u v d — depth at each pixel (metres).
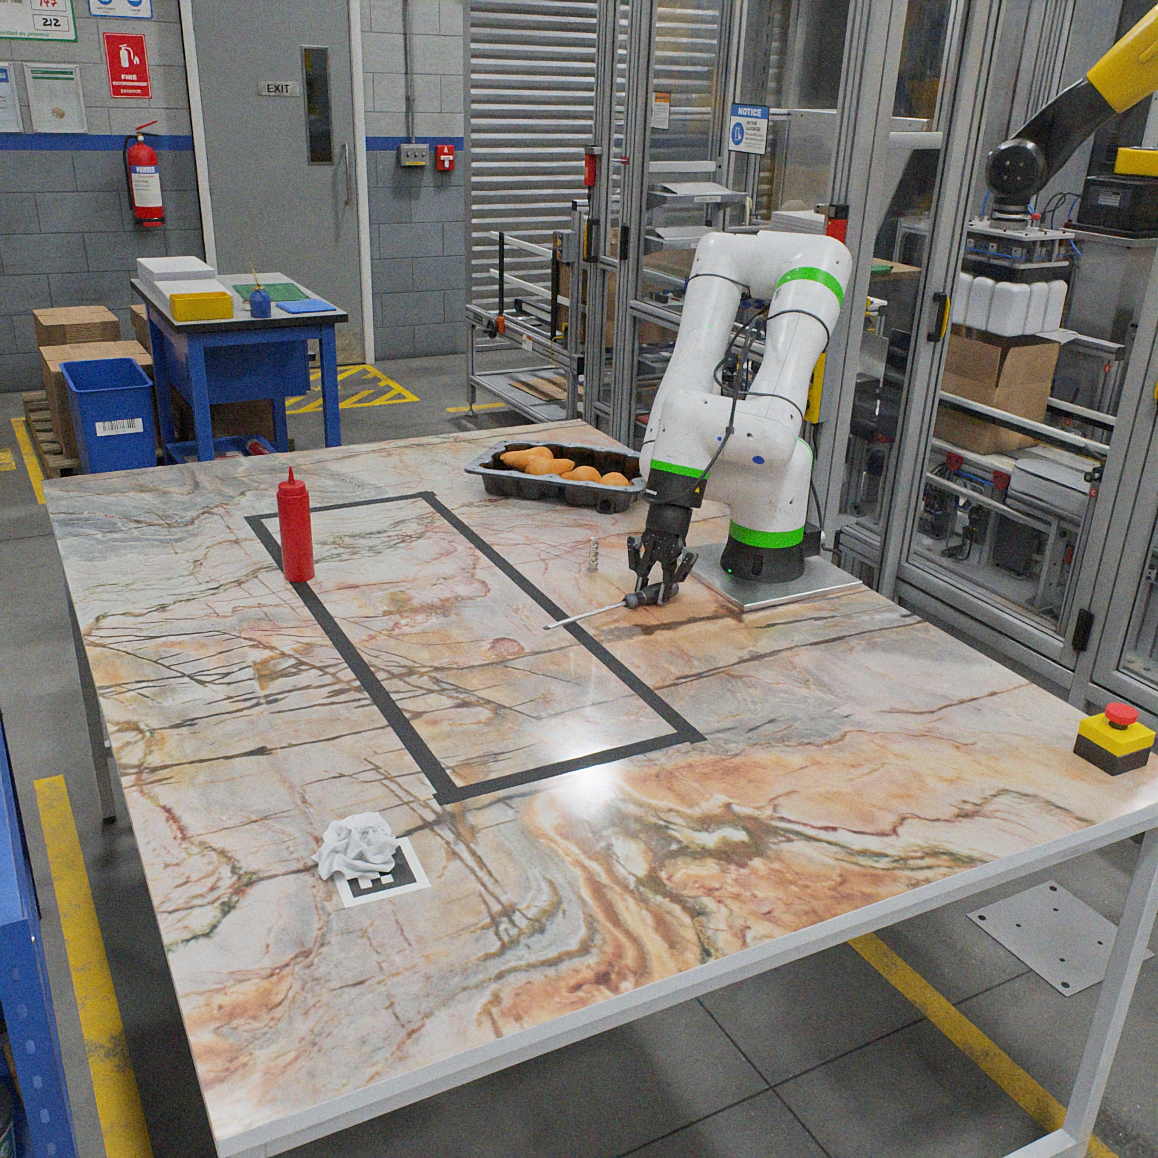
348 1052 1.092
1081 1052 2.270
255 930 1.238
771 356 1.999
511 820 1.431
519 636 1.887
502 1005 1.152
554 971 1.197
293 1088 1.053
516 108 7.032
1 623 3.773
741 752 1.590
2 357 6.147
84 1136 2.021
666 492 1.940
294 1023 1.122
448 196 6.971
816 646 1.890
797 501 2.041
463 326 7.336
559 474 2.538
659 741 1.608
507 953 1.219
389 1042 1.105
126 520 2.288
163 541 2.198
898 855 1.394
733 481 2.036
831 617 1.992
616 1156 2.017
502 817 1.436
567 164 7.318
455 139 6.860
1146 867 1.618
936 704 1.730
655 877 1.340
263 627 1.885
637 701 1.707
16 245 5.982
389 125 6.648
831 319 2.057
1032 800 1.509
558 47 7.029
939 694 1.758
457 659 1.808
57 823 2.820
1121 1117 2.132
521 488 2.460
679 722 1.657
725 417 1.907
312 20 6.208
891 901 1.326
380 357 7.149
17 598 3.945
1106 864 2.813
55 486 2.448
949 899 1.397
